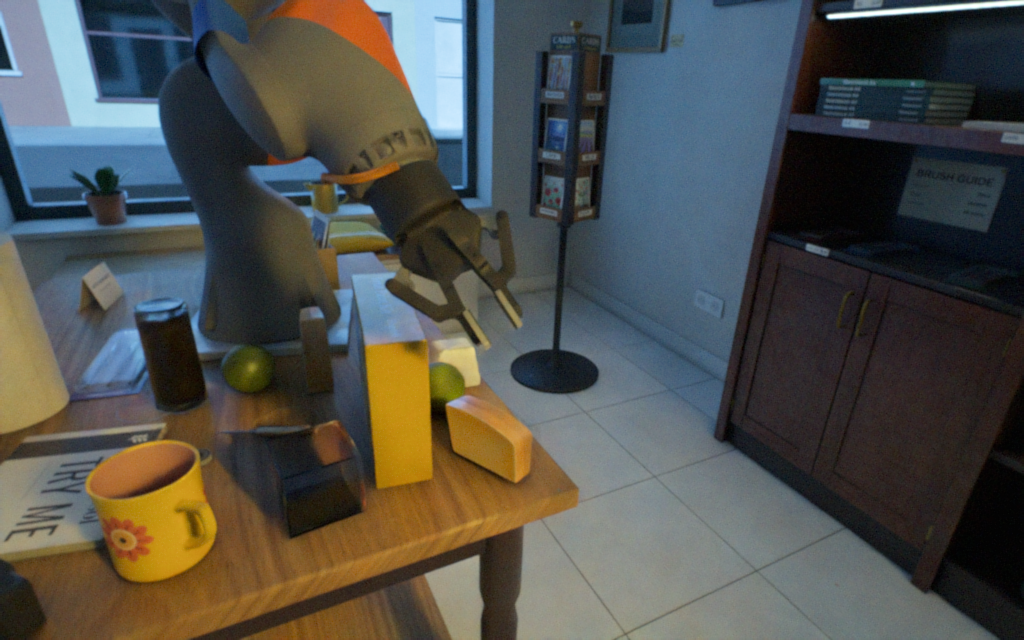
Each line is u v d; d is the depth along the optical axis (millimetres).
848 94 1510
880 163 1769
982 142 1240
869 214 1824
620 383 2492
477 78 3083
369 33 518
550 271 3534
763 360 1890
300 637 1049
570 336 2928
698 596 1466
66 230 2317
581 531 1660
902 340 1474
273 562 555
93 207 2374
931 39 1593
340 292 1192
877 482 1595
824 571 1562
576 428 2153
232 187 899
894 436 1531
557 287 2391
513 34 2882
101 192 2462
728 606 1442
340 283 1288
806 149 1738
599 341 2888
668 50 2544
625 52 2806
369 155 494
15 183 2372
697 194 2521
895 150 1724
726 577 1528
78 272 2162
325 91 492
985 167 1525
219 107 832
